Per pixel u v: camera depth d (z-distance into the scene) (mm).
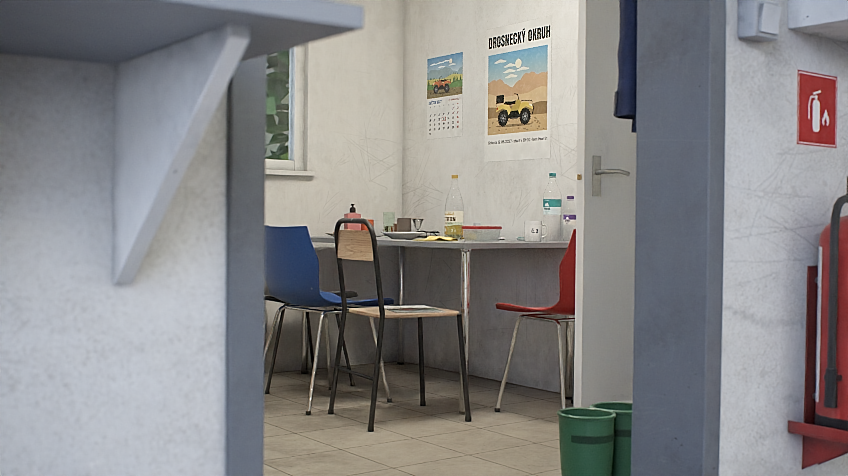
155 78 1035
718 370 1812
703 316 1793
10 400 1076
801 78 1976
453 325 5491
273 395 4673
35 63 1085
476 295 5332
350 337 5682
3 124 1066
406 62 5838
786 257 1957
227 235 1225
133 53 1058
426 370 5517
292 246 4309
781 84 1935
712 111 1785
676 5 1838
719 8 1793
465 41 5400
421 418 4167
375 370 3908
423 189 5708
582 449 2235
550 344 4880
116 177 1129
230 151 1219
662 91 1866
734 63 1842
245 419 1236
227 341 1226
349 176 5656
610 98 3704
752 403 1898
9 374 1075
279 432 3858
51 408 1103
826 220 2042
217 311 1223
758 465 1916
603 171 3628
